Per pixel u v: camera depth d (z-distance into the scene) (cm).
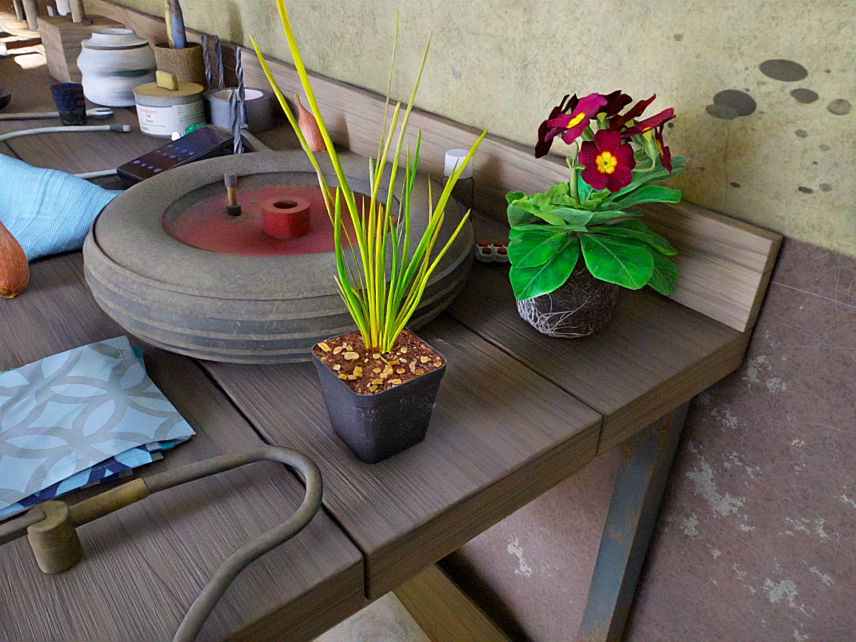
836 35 50.3
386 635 95.1
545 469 47.9
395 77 92.8
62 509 36.2
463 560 118.4
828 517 62.3
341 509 41.4
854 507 60.1
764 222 58.7
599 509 86.6
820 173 54.0
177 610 35.1
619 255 52.1
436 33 83.8
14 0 187.3
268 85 117.0
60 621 34.4
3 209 71.8
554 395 52.0
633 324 61.6
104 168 92.4
